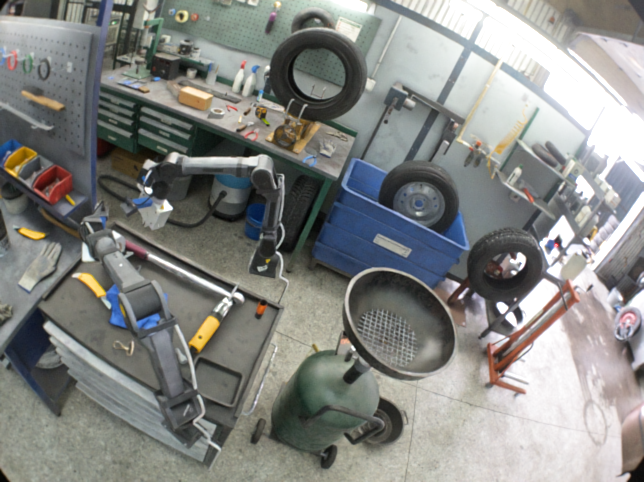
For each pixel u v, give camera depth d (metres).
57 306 0.823
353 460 1.654
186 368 0.886
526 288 2.229
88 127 0.880
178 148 2.107
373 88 2.285
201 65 2.272
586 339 3.445
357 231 2.343
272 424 1.511
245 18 2.138
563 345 3.148
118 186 2.514
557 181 2.236
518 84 1.963
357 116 2.437
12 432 0.963
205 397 0.820
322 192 2.091
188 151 2.128
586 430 2.266
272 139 1.985
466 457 1.837
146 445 1.322
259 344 1.038
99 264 0.999
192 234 2.466
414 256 2.347
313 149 2.106
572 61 1.428
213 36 2.261
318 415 1.032
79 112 0.838
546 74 3.812
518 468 1.832
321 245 2.474
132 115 2.029
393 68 2.165
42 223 1.082
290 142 1.971
